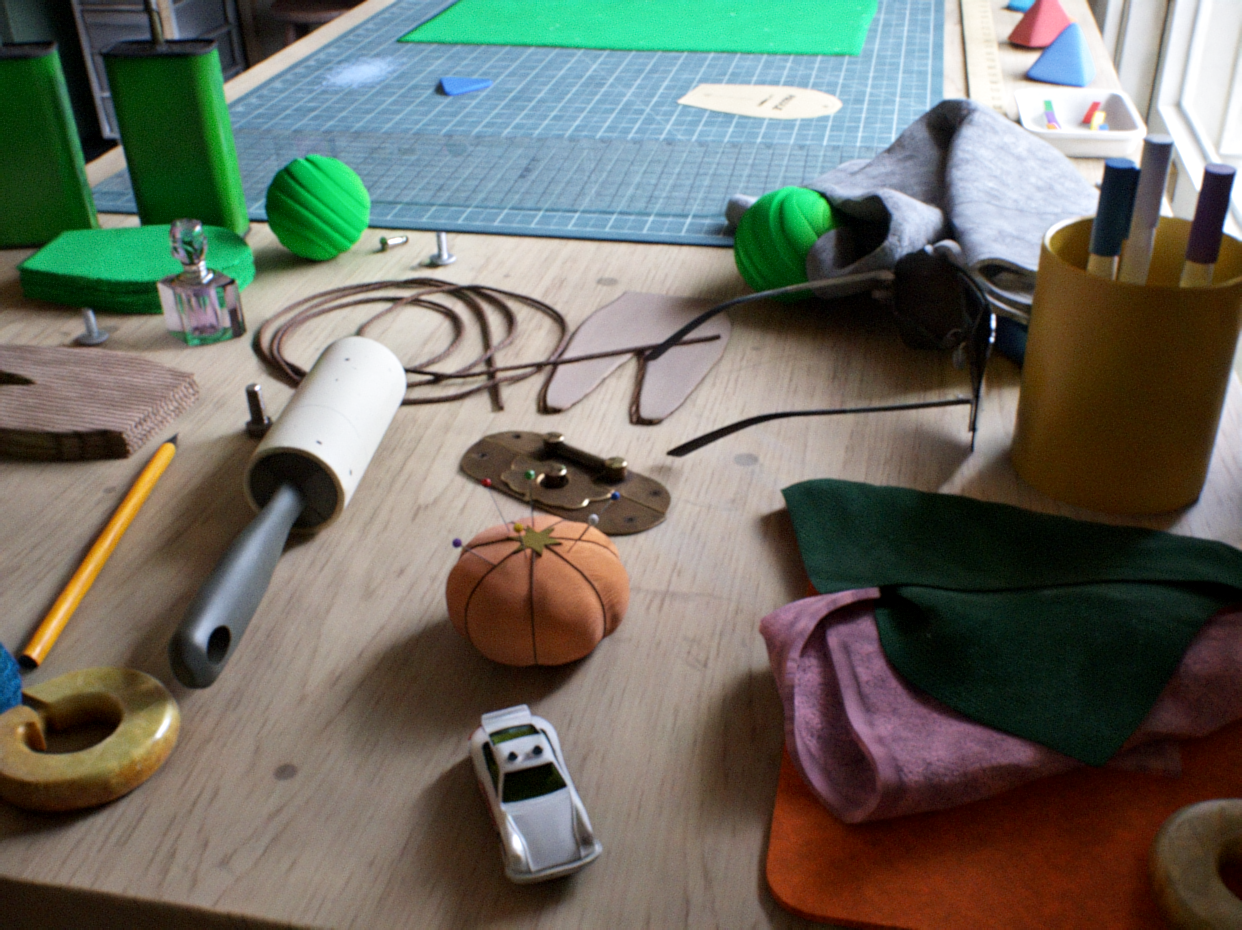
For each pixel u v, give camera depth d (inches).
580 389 26.40
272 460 21.69
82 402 25.47
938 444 24.44
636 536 22.09
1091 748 16.28
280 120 43.08
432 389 26.83
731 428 23.43
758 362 27.51
